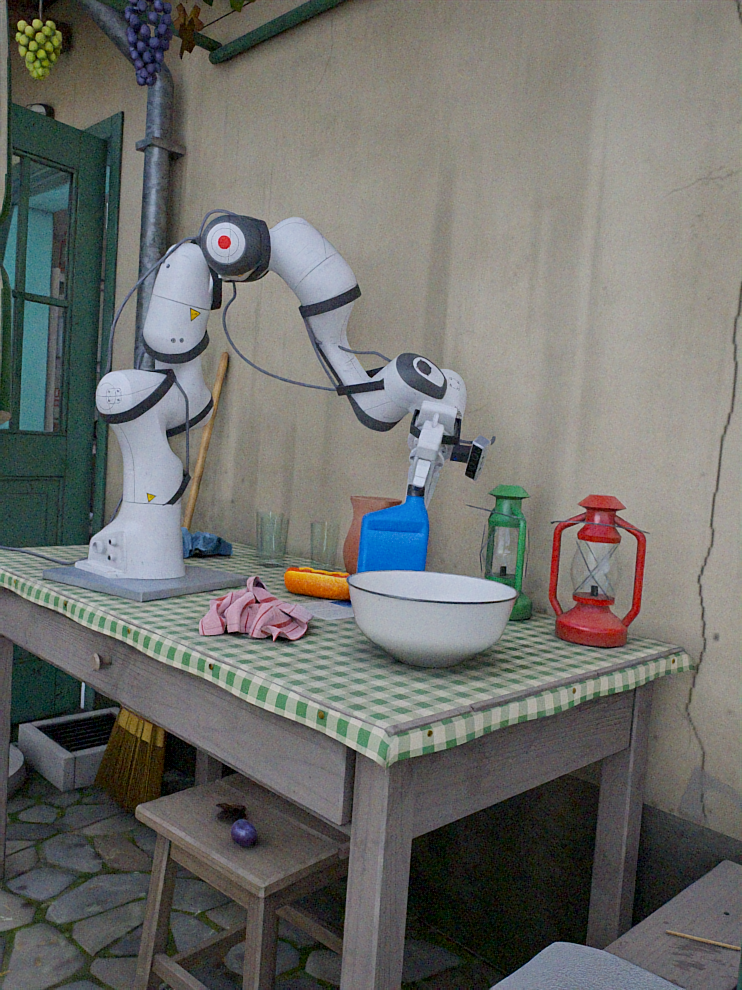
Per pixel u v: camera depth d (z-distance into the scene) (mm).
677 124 1412
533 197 1623
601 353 1514
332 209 2052
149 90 2491
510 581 1479
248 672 1050
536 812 1609
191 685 1191
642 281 1457
